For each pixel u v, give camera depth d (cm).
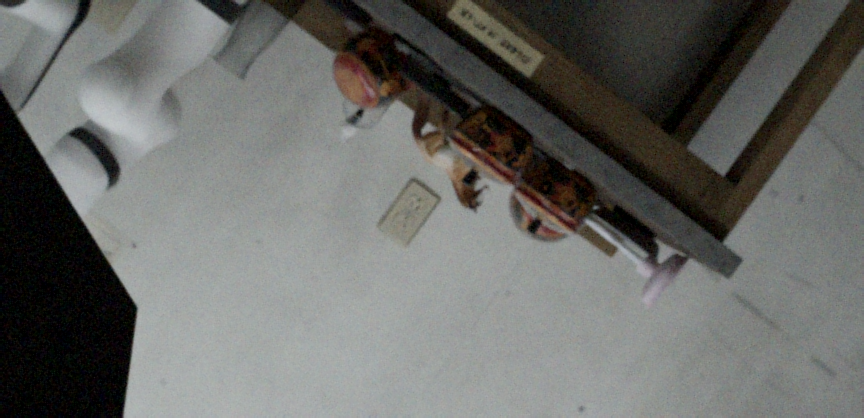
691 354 413.0
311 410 402.3
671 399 413.5
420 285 402.6
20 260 7.1
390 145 398.4
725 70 396.8
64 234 7.5
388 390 404.2
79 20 359.6
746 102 408.5
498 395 407.8
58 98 387.4
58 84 387.1
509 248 404.5
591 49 402.3
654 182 346.8
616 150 345.1
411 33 333.6
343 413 403.3
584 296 408.1
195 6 347.7
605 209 371.0
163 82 346.9
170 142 391.7
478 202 378.4
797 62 409.2
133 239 392.8
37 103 386.9
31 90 359.4
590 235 404.4
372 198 399.1
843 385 419.0
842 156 413.0
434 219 401.5
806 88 349.3
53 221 7.4
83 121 388.6
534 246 405.3
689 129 397.1
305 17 390.6
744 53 397.0
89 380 7.4
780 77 409.0
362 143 397.5
